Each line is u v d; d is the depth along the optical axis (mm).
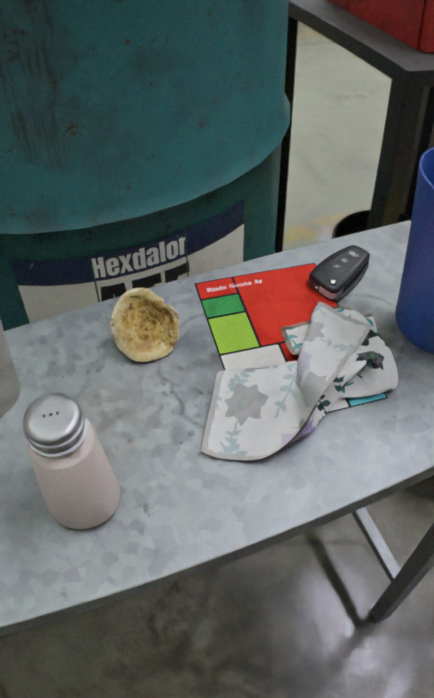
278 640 1009
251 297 576
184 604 1058
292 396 486
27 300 682
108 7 442
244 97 601
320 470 454
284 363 502
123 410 492
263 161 708
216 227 693
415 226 466
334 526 1160
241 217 720
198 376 515
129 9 451
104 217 599
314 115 2283
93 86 495
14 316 708
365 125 2238
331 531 1153
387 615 1001
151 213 613
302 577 1090
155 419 486
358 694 933
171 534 420
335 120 2258
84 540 416
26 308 692
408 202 1496
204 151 606
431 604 1039
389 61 762
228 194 675
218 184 640
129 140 548
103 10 443
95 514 408
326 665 973
